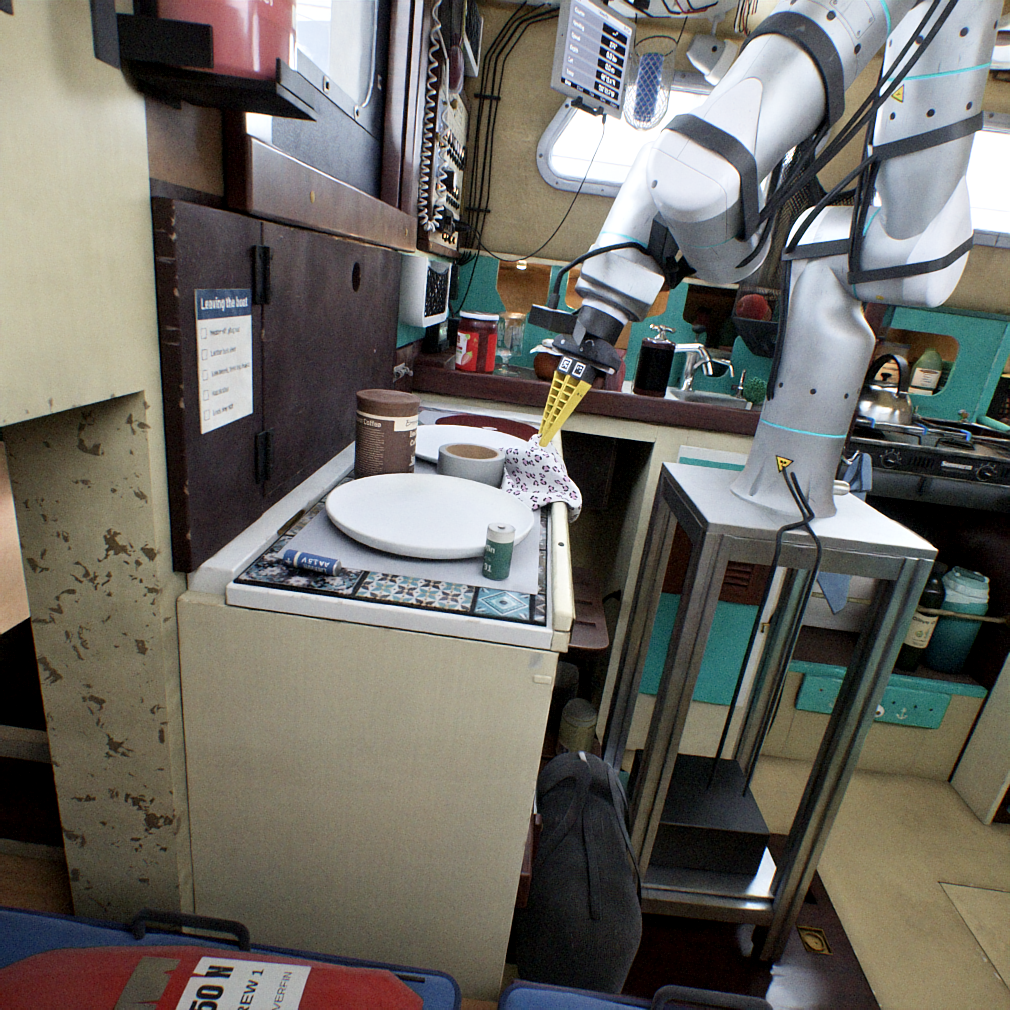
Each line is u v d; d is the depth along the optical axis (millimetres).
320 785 583
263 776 584
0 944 563
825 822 1018
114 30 325
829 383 873
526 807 578
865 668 922
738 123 578
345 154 885
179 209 433
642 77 1431
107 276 394
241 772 584
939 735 1634
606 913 711
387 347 1070
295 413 695
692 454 1354
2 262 317
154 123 419
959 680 1611
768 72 579
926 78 684
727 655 1508
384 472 760
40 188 334
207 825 608
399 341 1194
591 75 1325
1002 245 1619
